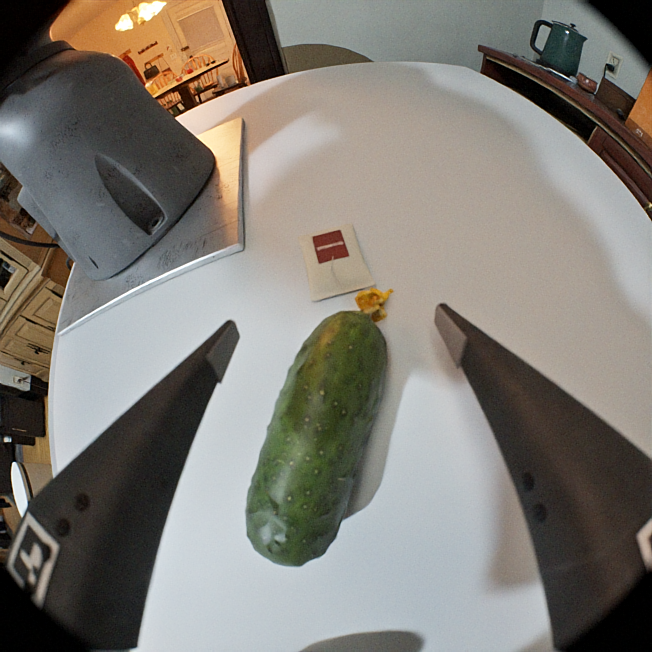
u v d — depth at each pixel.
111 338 0.180
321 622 0.076
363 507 0.112
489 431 0.116
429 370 0.136
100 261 0.178
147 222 0.198
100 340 0.183
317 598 0.087
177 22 1.338
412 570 0.089
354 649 0.060
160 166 0.170
